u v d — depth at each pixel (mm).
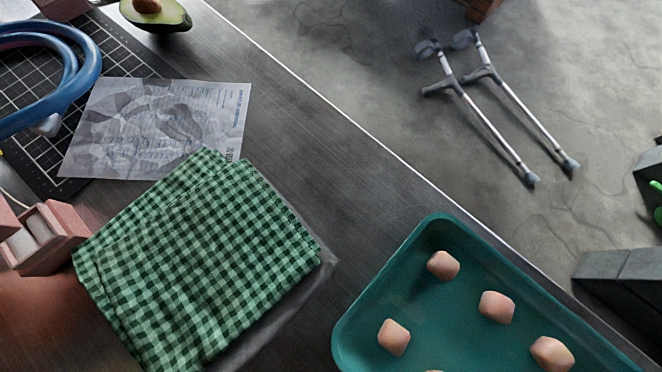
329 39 1470
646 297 847
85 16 381
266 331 226
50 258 249
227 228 258
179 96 335
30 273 244
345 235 282
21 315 251
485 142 1260
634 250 905
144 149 311
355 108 1314
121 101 331
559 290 267
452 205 296
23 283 260
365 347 243
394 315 253
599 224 1130
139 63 353
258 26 1495
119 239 259
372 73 1392
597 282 957
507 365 240
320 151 316
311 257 244
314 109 337
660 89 1388
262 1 1565
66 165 300
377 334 247
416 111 1314
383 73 1394
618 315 1002
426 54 1422
